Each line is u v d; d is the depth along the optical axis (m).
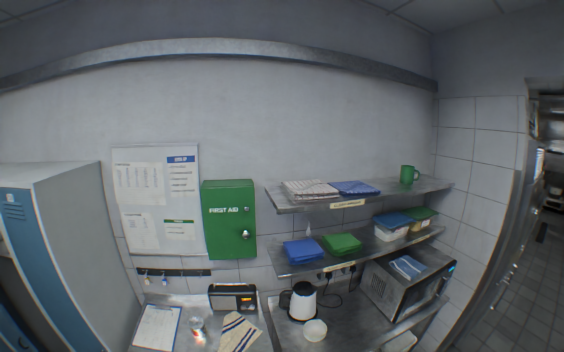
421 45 1.120
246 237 0.788
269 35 0.850
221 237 0.791
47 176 0.359
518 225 0.722
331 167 1.035
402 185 0.963
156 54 0.682
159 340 0.581
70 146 0.637
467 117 0.945
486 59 0.734
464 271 0.880
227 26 0.791
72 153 0.645
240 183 0.834
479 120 0.862
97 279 0.521
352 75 0.996
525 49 0.465
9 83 0.373
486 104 0.799
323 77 0.954
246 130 0.890
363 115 1.047
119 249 0.775
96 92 0.654
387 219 1.002
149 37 0.695
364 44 0.992
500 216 0.708
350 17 0.946
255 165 0.924
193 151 0.821
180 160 0.810
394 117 1.113
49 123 0.568
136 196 0.767
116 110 0.703
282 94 0.911
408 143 1.176
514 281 1.351
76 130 0.641
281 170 0.962
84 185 0.567
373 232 1.068
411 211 1.085
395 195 0.831
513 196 0.637
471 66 0.852
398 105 1.112
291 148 0.960
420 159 1.233
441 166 1.167
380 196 0.805
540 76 0.424
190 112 0.809
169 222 0.827
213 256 0.792
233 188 0.778
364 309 0.962
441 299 0.887
